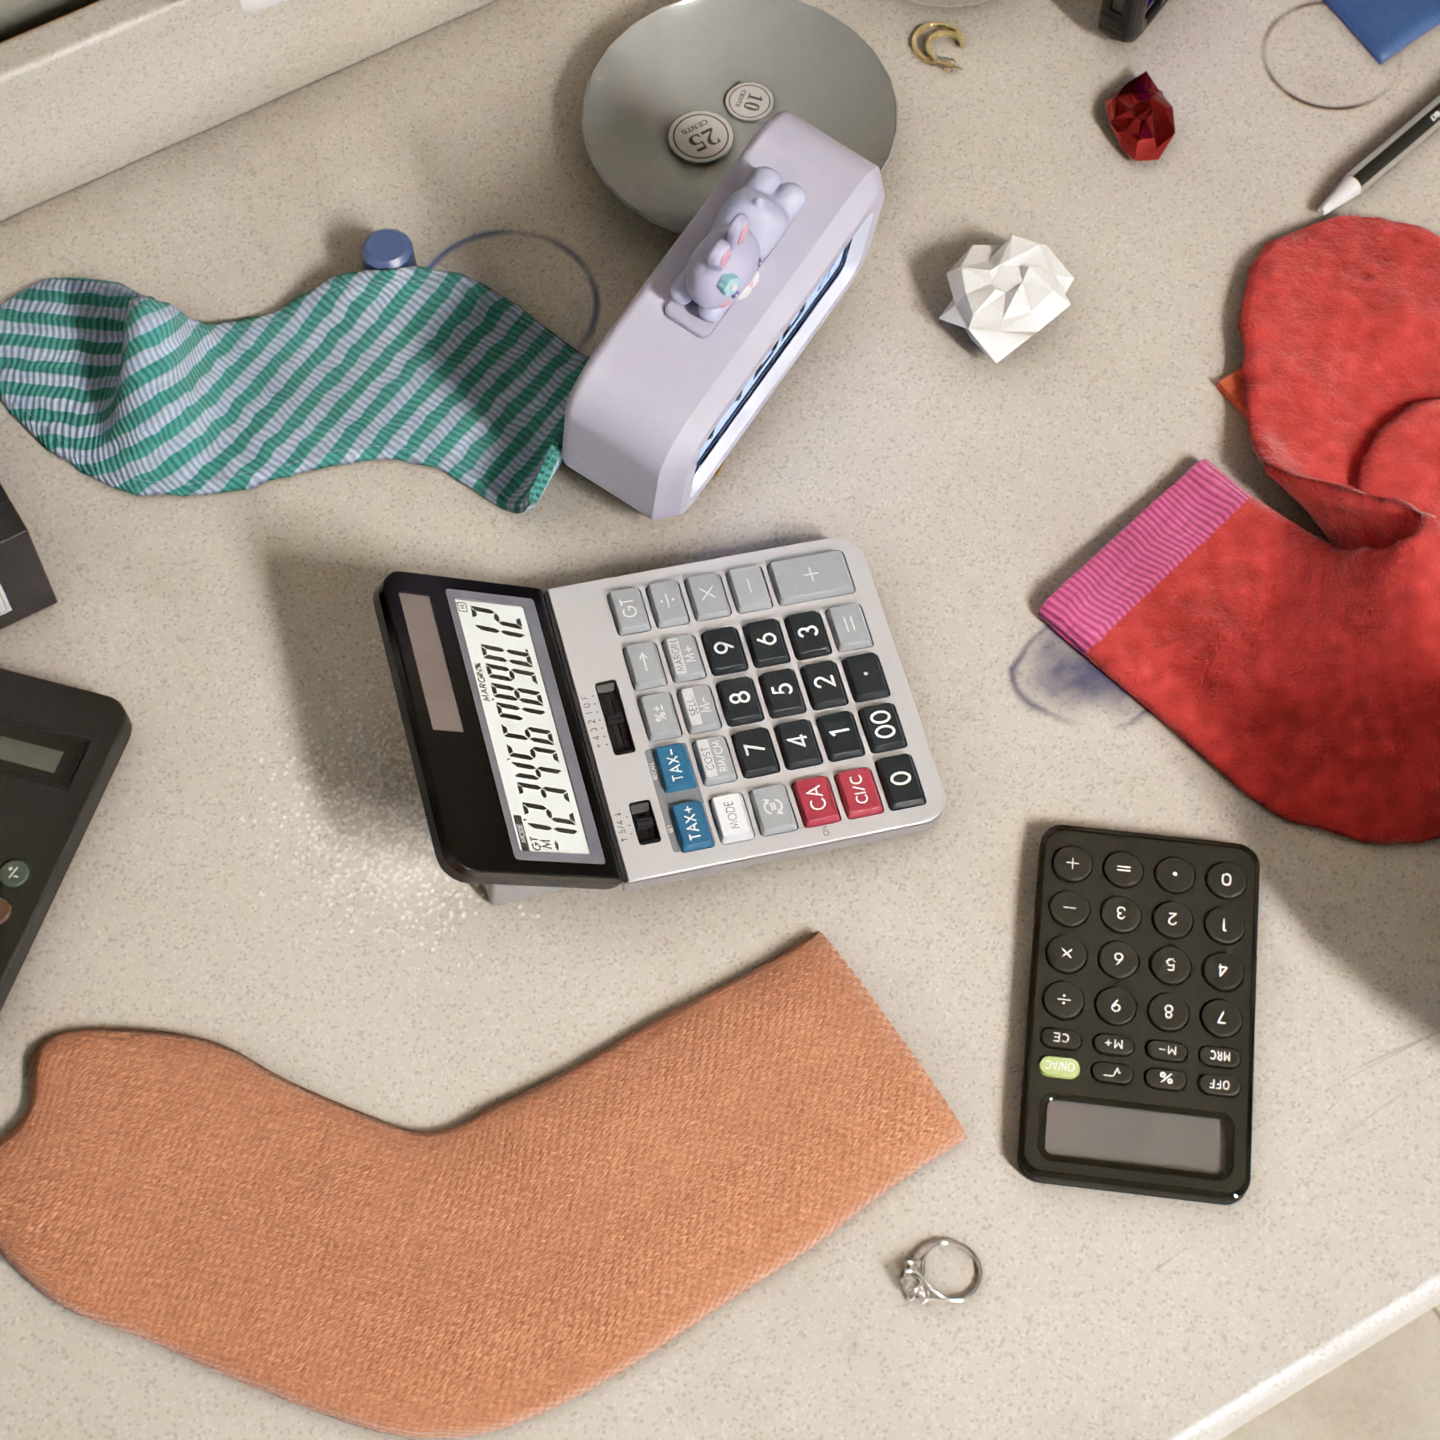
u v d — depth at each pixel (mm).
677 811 915
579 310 1033
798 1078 888
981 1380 855
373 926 922
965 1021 907
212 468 997
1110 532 989
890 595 978
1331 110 1073
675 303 928
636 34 1071
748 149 949
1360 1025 906
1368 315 1015
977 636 971
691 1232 867
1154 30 1090
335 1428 849
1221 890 918
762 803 919
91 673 965
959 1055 902
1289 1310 865
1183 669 956
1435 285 1022
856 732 935
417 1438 844
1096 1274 870
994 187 1057
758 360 934
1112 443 1006
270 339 1022
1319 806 934
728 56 1076
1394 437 985
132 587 980
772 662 947
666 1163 876
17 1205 873
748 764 926
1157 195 1055
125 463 993
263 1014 909
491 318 1024
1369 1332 865
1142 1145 882
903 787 926
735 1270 864
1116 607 967
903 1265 871
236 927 922
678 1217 868
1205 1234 876
